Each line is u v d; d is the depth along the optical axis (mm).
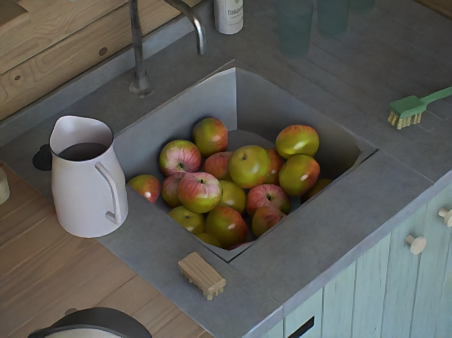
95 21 2082
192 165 2145
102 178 1811
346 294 1970
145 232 1891
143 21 2171
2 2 1651
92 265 1845
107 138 1845
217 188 2020
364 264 1961
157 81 2164
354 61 2186
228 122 2263
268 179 2105
